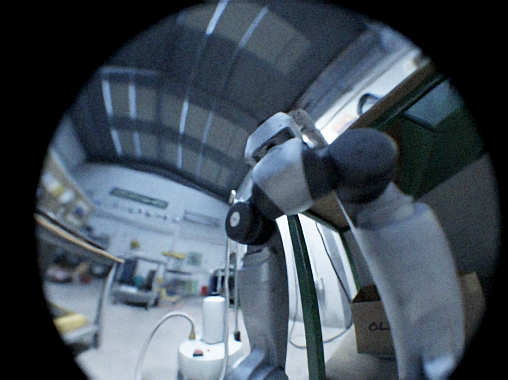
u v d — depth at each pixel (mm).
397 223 67
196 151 3929
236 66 1433
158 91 1401
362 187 99
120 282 1729
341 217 653
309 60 1191
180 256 2144
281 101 2409
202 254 4157
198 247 4250
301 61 1256
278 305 149
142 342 281
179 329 631
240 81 1855
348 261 696
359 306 250
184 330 639
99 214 1721
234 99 2350
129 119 1590
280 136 217
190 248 4006
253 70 1578
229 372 81
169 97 1796
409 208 63
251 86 2013
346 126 912
